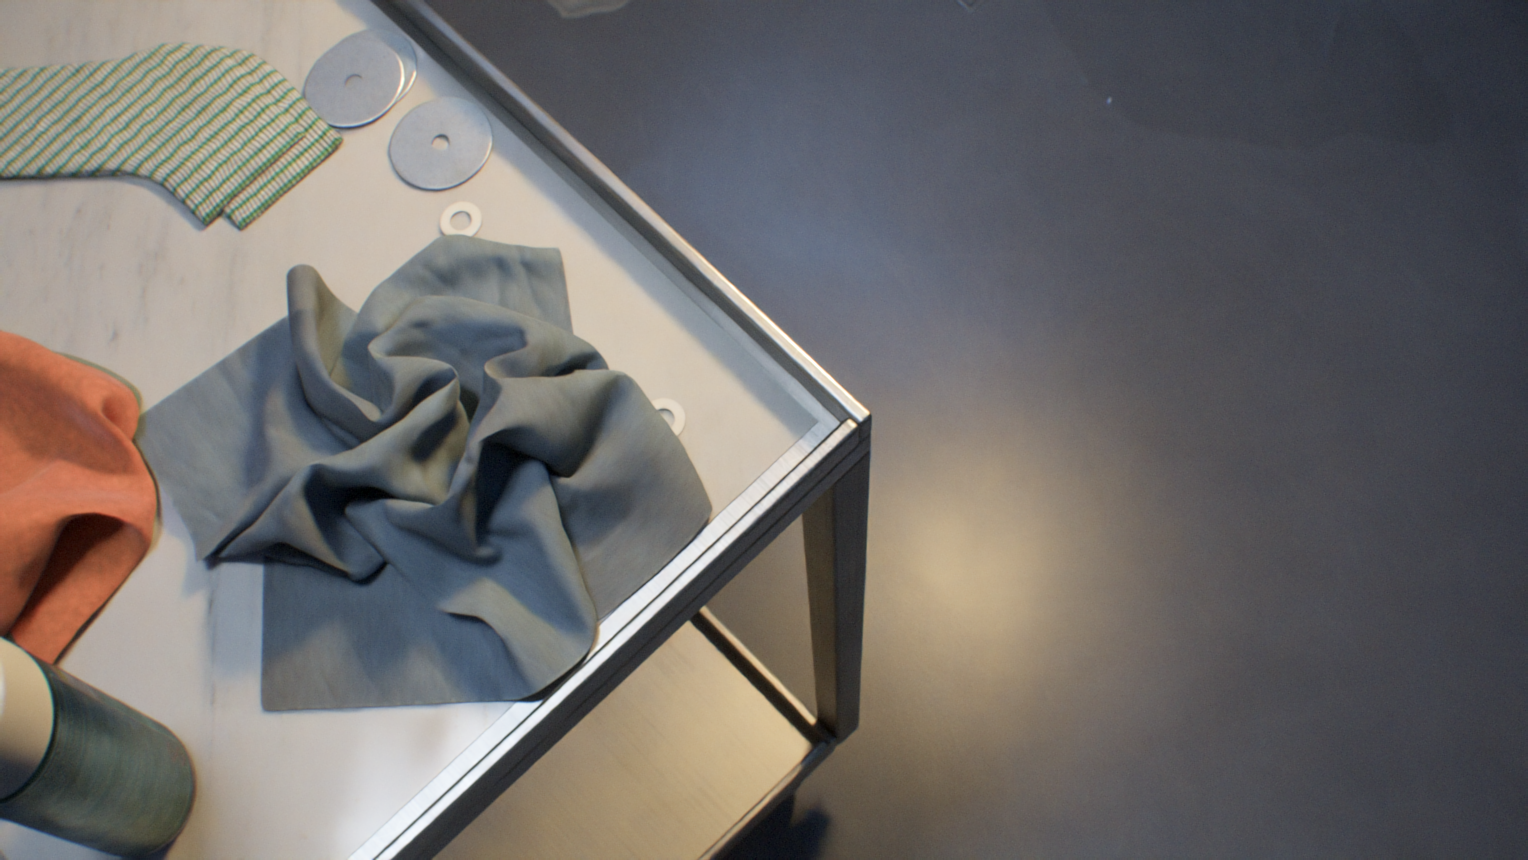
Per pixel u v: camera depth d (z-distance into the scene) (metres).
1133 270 1.628
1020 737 1.482
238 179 0.790
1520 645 1.478
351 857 0.685
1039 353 1.604
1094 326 1.610
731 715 1.353
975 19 1.736
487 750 0.697
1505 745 1.447
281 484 0.713
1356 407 1.567
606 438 0.726
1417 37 1.703
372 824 0.689
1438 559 1.511
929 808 1.466
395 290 0.753
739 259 1.656
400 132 0.798
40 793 0.565
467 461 0.678
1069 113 1.691
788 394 0.742
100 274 0.785
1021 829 1.455
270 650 0.715
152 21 0.835
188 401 0.758
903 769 1.479
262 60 0.818
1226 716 1.476
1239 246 1.631
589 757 1.348
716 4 1.760
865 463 0.765
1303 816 1.441
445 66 0.812
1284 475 1.549
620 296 0.763
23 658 0.555
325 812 0.691
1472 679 1.471
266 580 0.726
